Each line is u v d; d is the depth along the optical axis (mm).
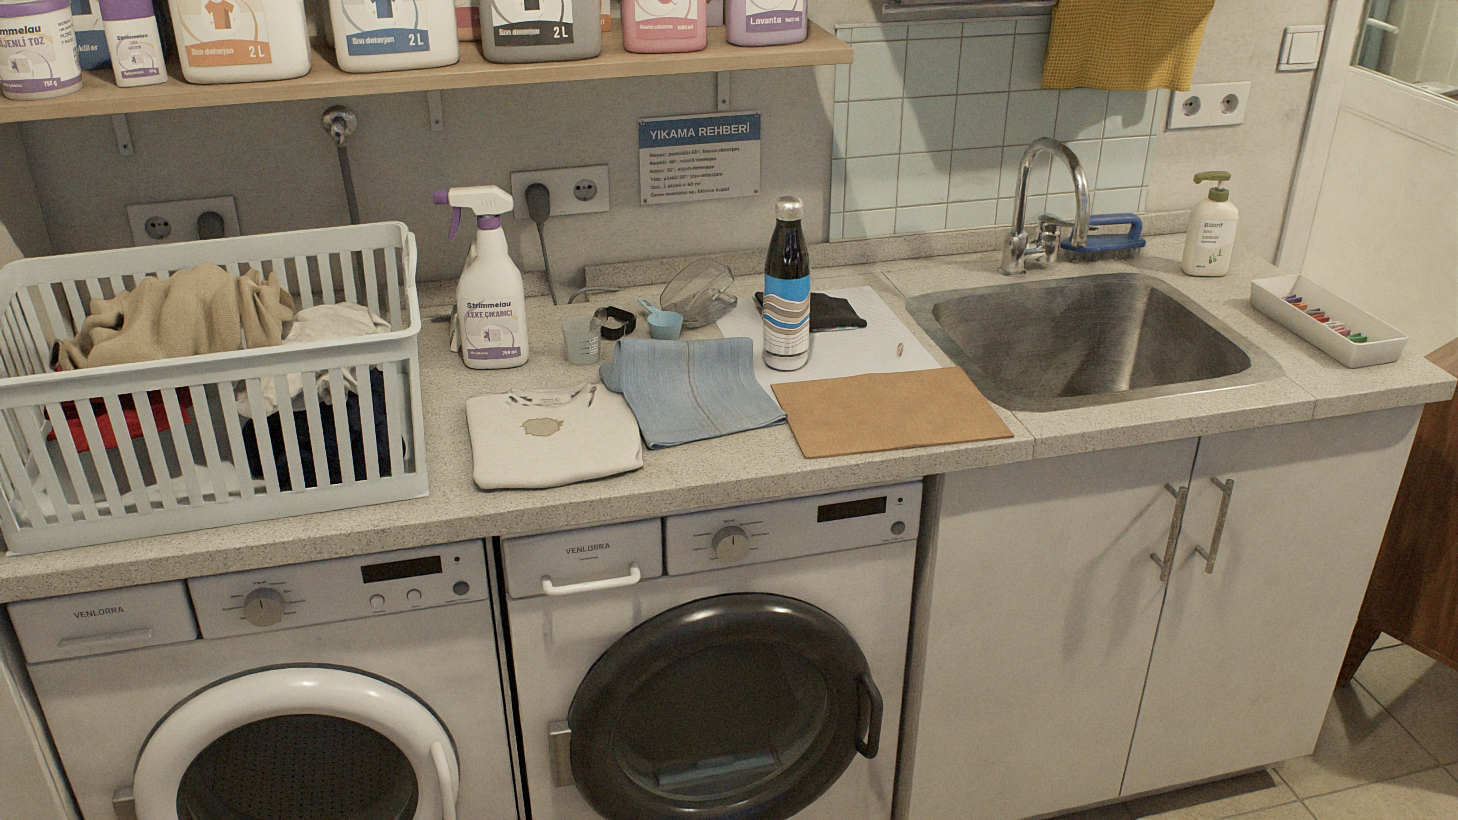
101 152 1825
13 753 1546
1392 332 1883
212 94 1547
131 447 1402
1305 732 2199
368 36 1581
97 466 1403
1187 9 2084
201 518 1475
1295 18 2216
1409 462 2204
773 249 1762
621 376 1727
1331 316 2004
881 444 1652
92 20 1621
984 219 2249
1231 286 2134
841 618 1810
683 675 2275
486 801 1825
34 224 1798
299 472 1479
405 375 1832
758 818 1910
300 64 1580
